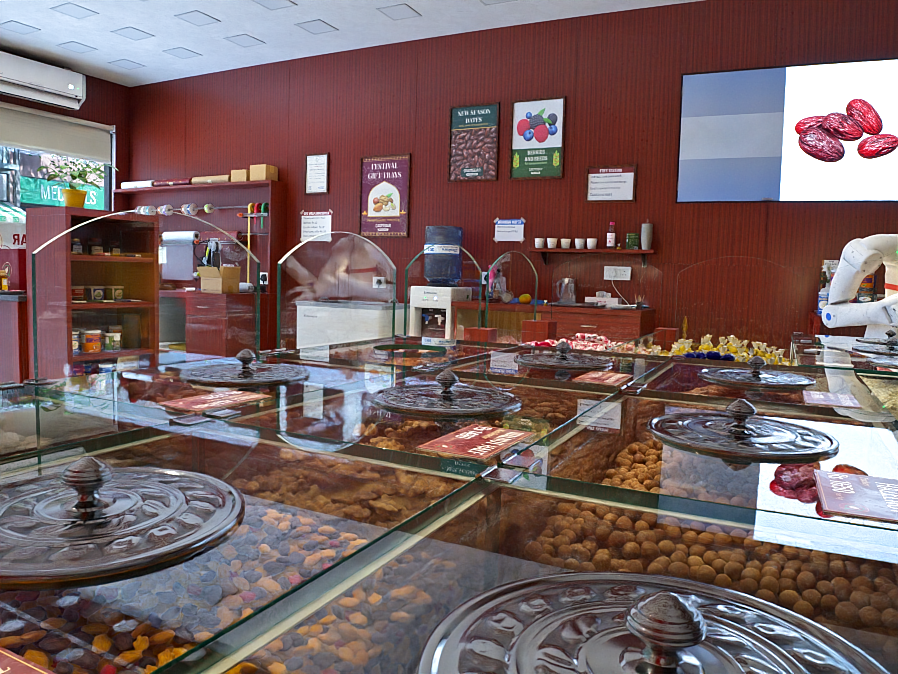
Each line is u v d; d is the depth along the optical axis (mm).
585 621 248
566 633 239
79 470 339
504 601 270
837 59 3701
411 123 4970
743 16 3907
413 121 4961
